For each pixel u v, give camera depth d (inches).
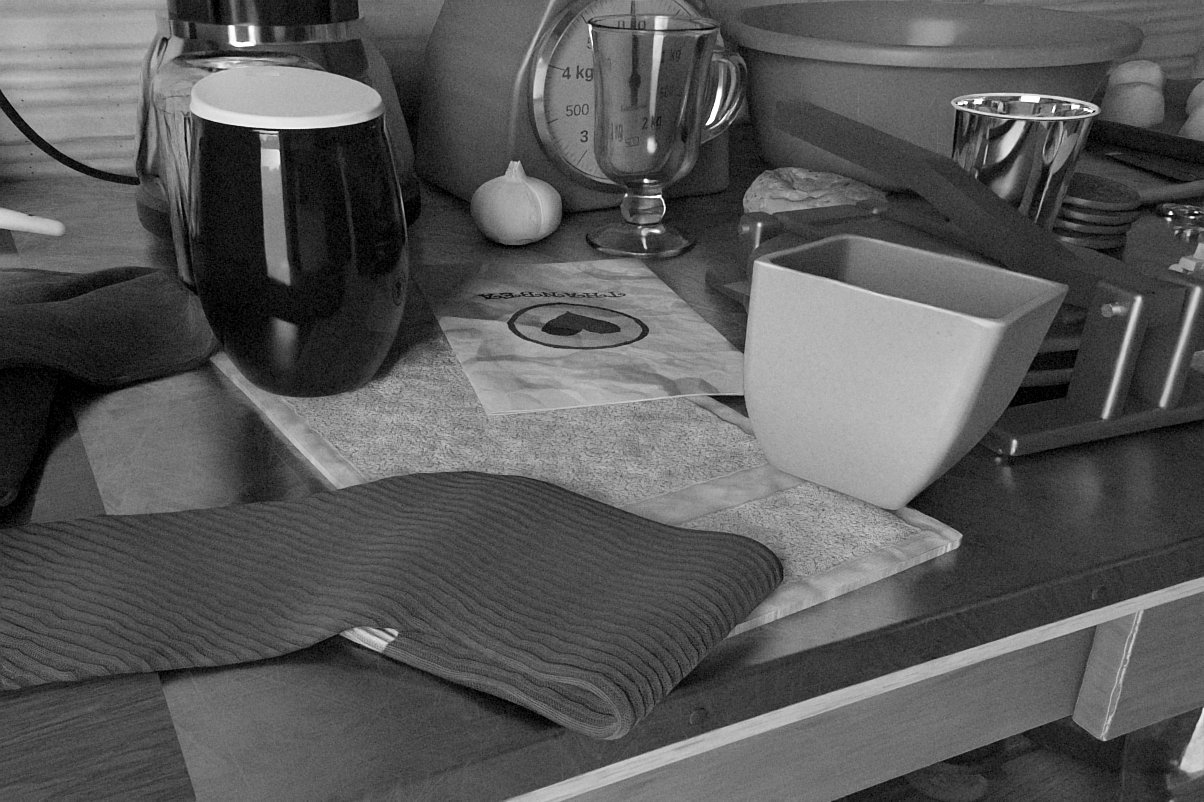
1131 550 16.56
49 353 20.32
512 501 16.43
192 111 18.02
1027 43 39.17
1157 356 19.65
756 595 14.38
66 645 13.73
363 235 18.49
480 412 19.84
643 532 15.78
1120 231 29.52
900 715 18.99
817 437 16.72
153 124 26.63
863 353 15.77
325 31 26.22
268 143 17.49
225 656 13.73
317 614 14.27
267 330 18.78
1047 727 45.24
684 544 15.22
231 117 17.45
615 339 22.97
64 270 26.56
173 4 26.27
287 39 25.80
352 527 16.20
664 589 14.14
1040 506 17.63
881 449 16.18
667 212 32.22
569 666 12.90
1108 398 19.19
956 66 30.92
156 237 29.01
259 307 18.55
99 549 15.60
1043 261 20.51
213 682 13.51
